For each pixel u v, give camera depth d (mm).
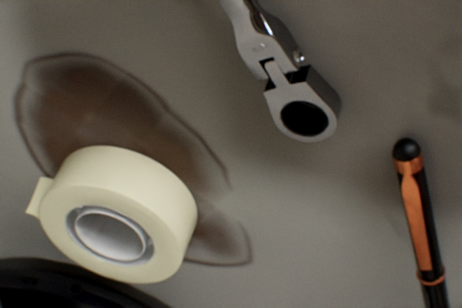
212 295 340
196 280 335
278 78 233
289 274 315
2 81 279
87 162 284
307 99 236
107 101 271
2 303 356
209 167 282
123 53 254
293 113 249
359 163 261
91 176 277
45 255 354
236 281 328
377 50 227
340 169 265
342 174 267
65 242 304
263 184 281
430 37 219
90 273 355
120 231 311
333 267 304
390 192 267
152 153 284
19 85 278
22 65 270
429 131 243
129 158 283
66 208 288
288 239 299
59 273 351
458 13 211
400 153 242
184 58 249
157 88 261
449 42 218
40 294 340
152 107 268
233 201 292
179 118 269
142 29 245
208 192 292
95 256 306
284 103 240
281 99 239
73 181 278
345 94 242
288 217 290
